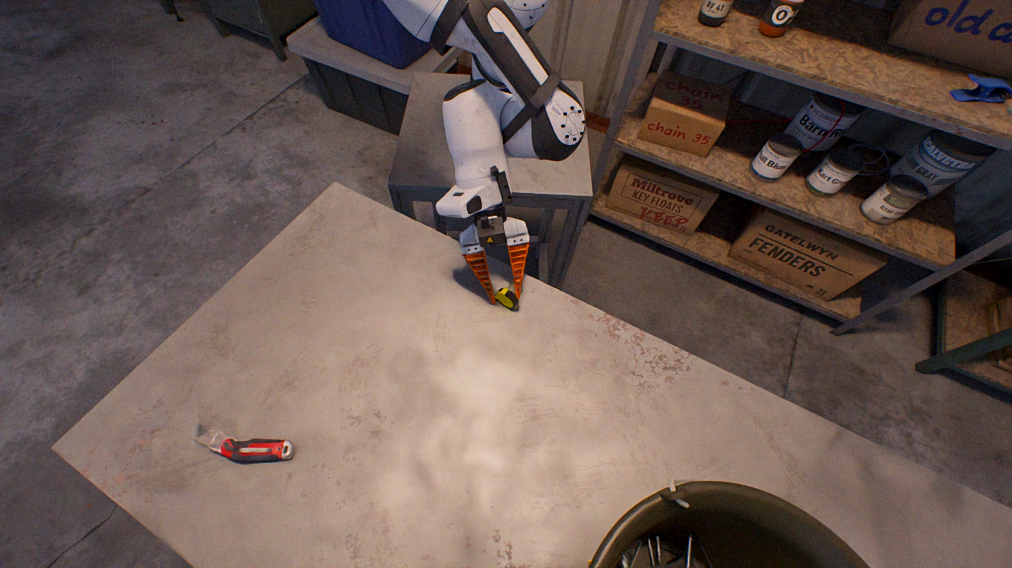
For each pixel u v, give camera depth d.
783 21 1.131
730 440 0.677
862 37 1.190
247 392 0.695
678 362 0.742
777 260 1.640
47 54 2.531
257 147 2.179
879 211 1.338
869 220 1.373
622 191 1.761
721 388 0.721
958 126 1.024
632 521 0.405
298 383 0.705
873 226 1.363
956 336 1.598
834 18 1.239
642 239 1.944
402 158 0.980
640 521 0.409
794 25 1.213
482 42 0.515
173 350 0.728
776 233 1.557
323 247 0.846
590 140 2.277
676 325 1.724
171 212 1.948
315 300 0.785
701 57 1.829
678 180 1.612
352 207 0.901
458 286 0.809
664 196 1.687
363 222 0.882
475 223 0.696
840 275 1.540
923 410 1.572
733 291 1.814
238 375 0.709
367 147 2.202
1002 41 1.056
